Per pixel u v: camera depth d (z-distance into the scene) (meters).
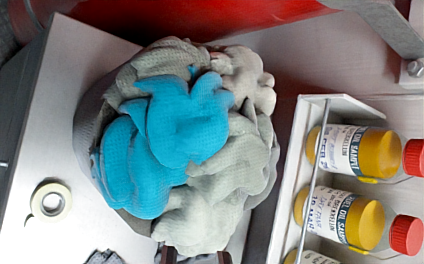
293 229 0.516
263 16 0.459
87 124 0.424
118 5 0.577
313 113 0.527
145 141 0.344
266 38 0.761
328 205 0.464
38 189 0.498
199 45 0.440
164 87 0.340
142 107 0.346
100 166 0.354
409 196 0.463
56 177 0.526
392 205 0.479
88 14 0.672
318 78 0.627
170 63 0.358
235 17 0.478
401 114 0.495
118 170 0.350
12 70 0.857
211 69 0.401
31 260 0.512
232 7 0.449
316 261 0.471
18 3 0.994
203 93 0.349
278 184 0.649
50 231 0.525
